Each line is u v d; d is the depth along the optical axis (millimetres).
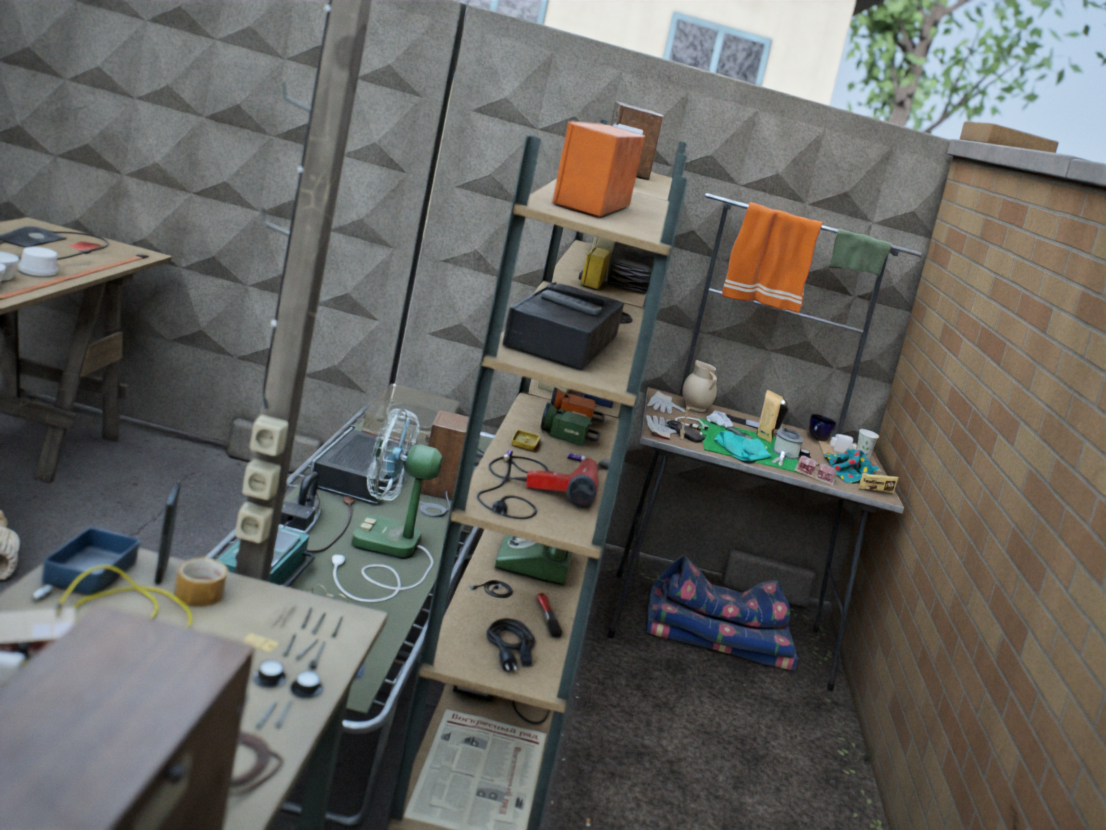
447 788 2447
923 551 3312
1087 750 2053
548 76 4020
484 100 4022
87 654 1244
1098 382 2362
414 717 2280
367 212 4074
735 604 3836
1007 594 2597
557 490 2446
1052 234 2833
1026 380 2784
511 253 2120
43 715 1129
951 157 4064
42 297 3243
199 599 1889
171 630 1332
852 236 3851
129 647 1277
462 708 2766
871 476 3579
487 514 2218
